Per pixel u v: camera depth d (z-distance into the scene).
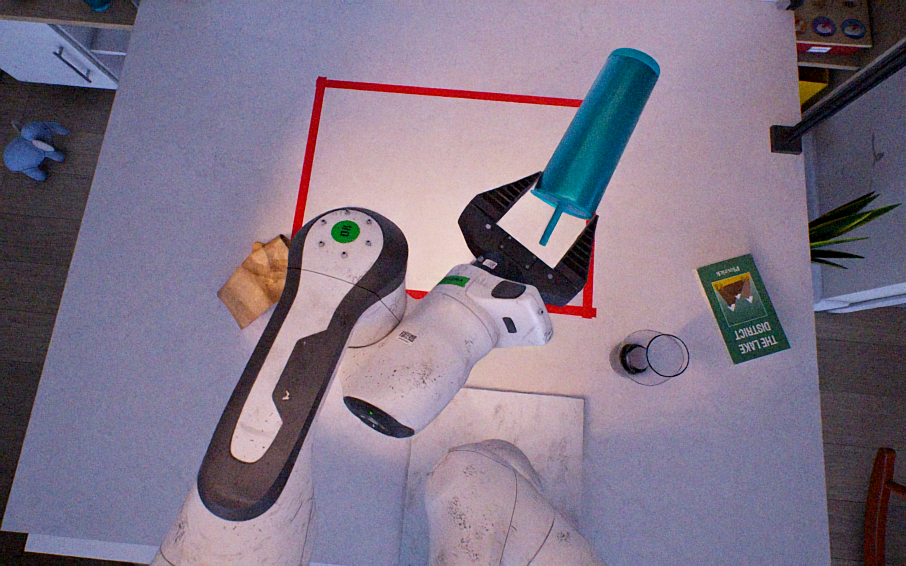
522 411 0.882
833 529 1.670
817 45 1.545
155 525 0.857
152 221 0.976
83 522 0.858
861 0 1.558
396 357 0.420
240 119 1.023
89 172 1.953
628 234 0.968
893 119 1.481
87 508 0.863
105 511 0.862
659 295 0.942
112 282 0.949
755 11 1.077
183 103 1.031
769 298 0.925
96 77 1.851
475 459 0.518
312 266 0.374
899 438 1.733
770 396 0.902
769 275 0.950
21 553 1.658
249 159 1.004
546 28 1.068
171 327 0.930
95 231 0.971
